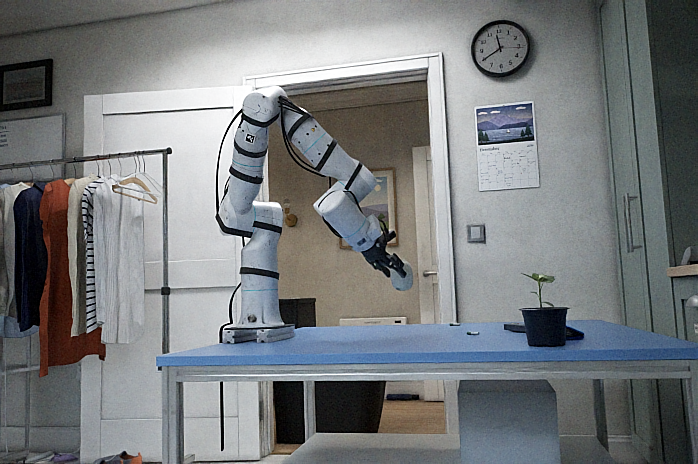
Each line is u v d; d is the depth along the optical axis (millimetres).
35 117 3771
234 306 3249
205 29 3570
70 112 3731
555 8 3113
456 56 3208
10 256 2748
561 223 3006
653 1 2147
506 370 1372
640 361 1306
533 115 3084
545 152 3056
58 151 3709
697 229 2045
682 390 2011
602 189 2977
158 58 3624
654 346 1335
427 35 3256
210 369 1514
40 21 3712
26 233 2658
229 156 3337
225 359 1498
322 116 5264
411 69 3241
